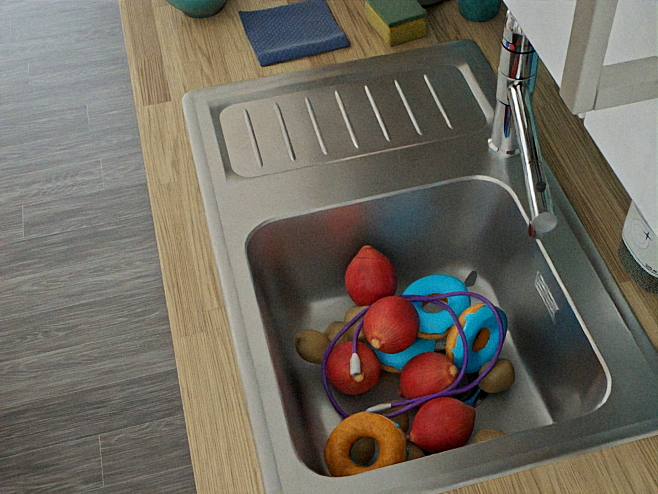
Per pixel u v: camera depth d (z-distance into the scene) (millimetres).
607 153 304
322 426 940
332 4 1156
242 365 794
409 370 908
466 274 1059
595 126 308
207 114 1017
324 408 954
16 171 2318
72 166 2325
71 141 2388
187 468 1760
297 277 996
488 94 1029
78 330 1984
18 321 2004
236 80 1060
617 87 244
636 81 245
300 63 1078
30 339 1971
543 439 742
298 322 1026
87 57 2623
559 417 921
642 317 823
